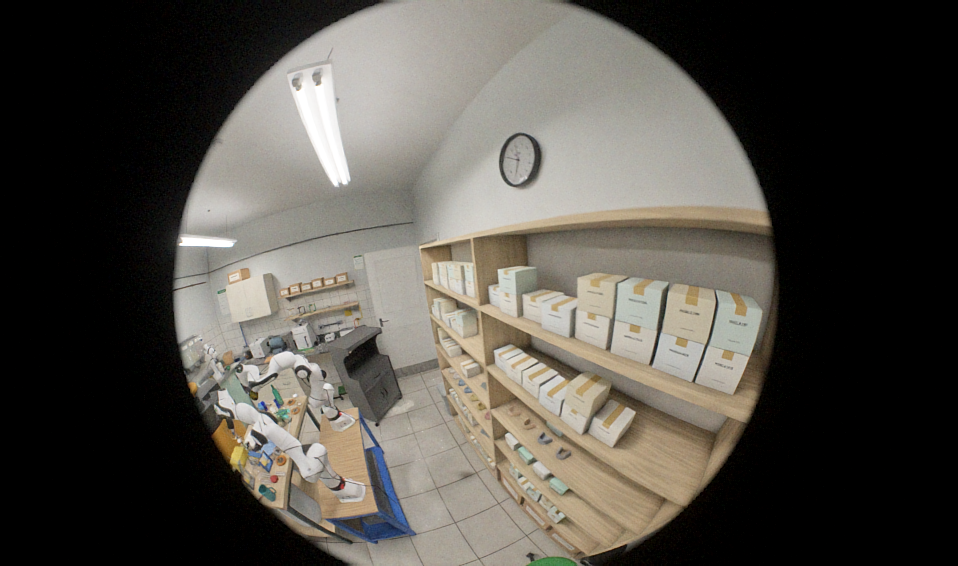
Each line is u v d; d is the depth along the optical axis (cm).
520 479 90.6
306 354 207.8
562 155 63.8
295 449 49.6
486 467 143.6
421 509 97.2
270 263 207.3
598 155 51.0
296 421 94.7
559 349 84.8
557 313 50.2
